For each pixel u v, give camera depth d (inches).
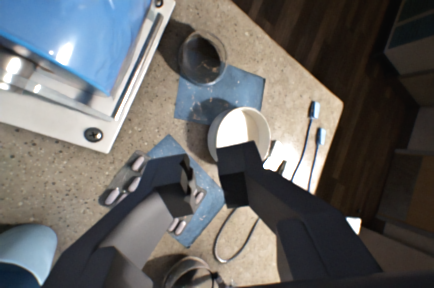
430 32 66.37
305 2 62.22
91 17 4.08
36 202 7.78
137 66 7.80
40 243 6.76
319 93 15.16
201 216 11.21
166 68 9.60
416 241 82.21
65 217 8.24
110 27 4.51
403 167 93.74
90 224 8.67
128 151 9.11
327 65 69.99
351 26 74.19
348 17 72.86
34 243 6.56
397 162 96.25
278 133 13.52
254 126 12.22
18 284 7.19
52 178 7.93
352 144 81.79
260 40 12.12
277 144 13.15
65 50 3.86
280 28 58.46
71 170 8.18
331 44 69.92
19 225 7.56
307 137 14.79
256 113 11.23
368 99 84.29
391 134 96.28
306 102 14.57
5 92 6.92
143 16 5.66
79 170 8.31
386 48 76.21
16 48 3.83
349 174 82.62
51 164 7.88
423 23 69.21
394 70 83.24
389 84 90.30
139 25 5.63
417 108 98.51
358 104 81.21
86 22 4.03
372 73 83.82
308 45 64.62
